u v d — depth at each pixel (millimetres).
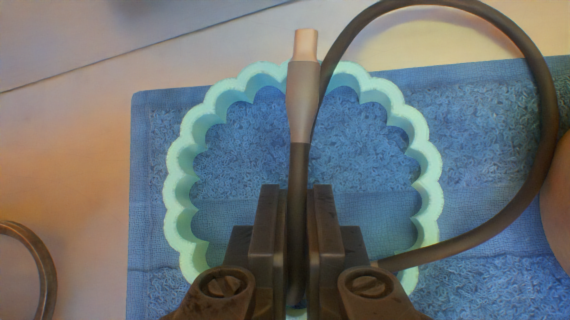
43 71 190
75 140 191
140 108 184
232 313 75
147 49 193
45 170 190
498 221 142
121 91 192
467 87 168
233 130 178
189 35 192
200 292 81
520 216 158
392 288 84
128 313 171
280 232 99
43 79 198
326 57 156
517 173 161
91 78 194
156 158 180
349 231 114
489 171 162
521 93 165
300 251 122
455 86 169
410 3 165
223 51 188
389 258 144
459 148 165
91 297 178
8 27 155
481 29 175
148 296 171
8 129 196
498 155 163
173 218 159
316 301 93
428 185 149
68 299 179
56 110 194
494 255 157
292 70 119
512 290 155
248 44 187
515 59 168
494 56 173
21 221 188
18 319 181
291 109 118
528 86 165
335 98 174
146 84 191
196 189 176
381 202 165
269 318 86
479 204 161
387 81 157
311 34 121
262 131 176
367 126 171
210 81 187
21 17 152
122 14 165
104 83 193
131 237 176
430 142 152
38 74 191
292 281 124
